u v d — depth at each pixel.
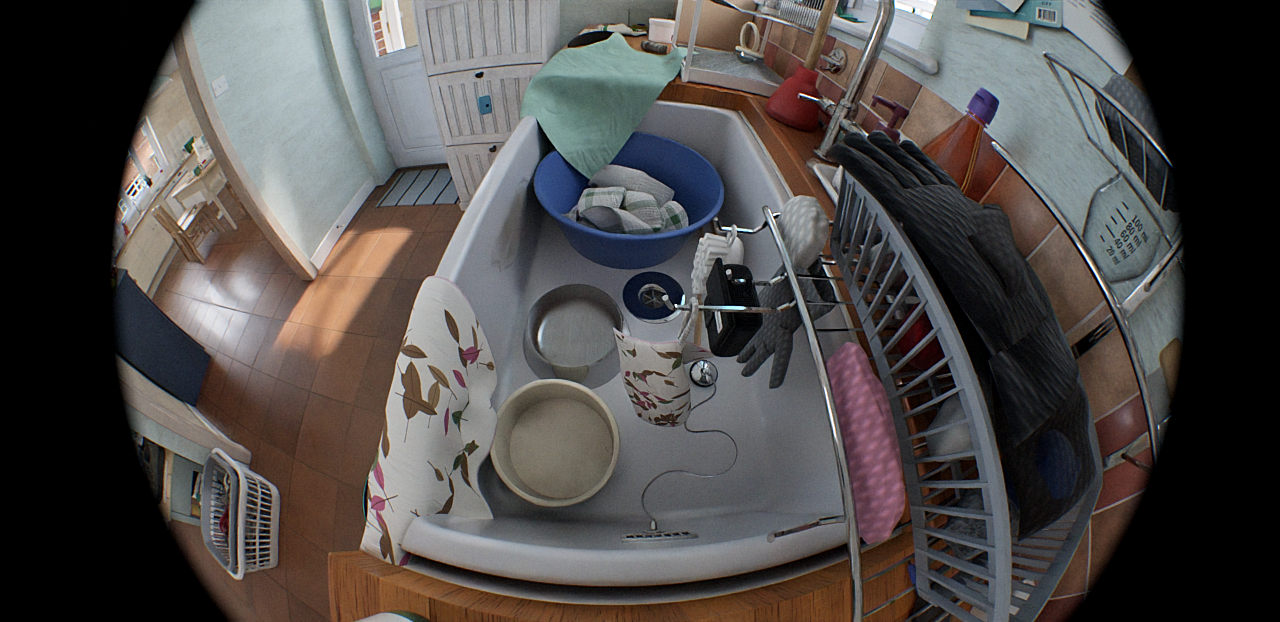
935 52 0.256
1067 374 0.052
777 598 0.128
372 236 1.413
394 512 0.148
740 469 0.392
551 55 1.057
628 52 0.736
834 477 0.256
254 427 0.628
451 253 0.307
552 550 0.167
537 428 0.392
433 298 0.263
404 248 1.389
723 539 0.194
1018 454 0.074
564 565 0.159
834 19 0.430
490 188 0.378
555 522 0.296
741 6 0.816
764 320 0.329
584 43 0.770
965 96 0.232
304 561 0.409
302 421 0.762
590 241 0.497
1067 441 0.056
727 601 0.139
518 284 0.511
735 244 0.268
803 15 0.538
